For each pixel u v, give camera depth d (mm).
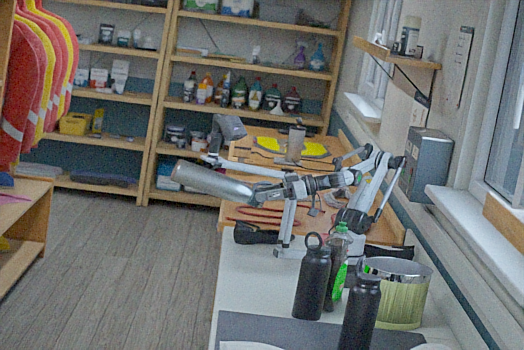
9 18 4209
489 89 3215
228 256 3349
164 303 5543
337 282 2869
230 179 2938
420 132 3506
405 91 4589
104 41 7884
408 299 2768
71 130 7835
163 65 8045
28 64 4484
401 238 3888
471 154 3266
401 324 2781
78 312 5199
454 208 2951
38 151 8244
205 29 8053
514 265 2331
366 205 3185
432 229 3406
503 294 2532
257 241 3557
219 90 7954
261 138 6131
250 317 2729
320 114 8175
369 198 3196
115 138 7938
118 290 5664
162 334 5043
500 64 3160
